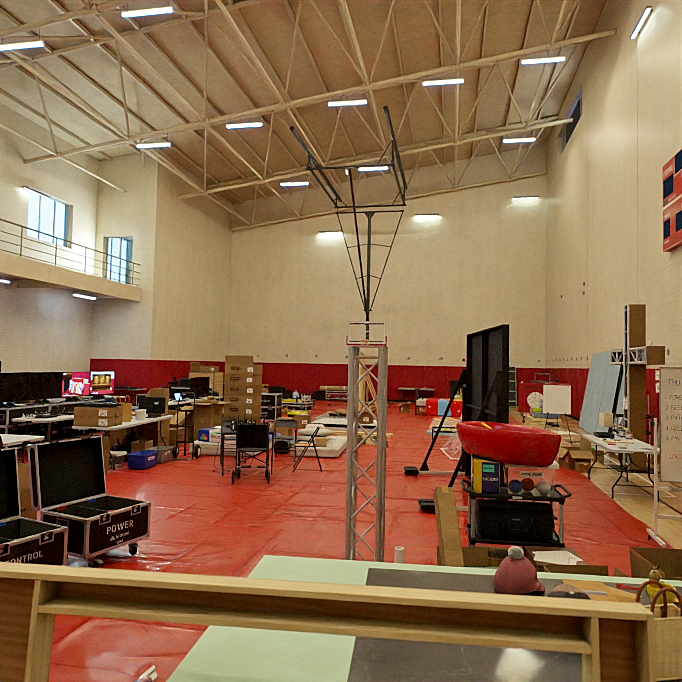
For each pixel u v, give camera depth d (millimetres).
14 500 4893
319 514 6940
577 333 20963
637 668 1518
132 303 23523
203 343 28169
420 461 10988
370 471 9839
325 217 30612
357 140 25413
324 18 15840
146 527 5432
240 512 6957
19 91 18365
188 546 5632
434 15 17148
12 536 4767
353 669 1808
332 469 9953
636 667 1525
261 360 30910
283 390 25188
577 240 21156
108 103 19754
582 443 10849
